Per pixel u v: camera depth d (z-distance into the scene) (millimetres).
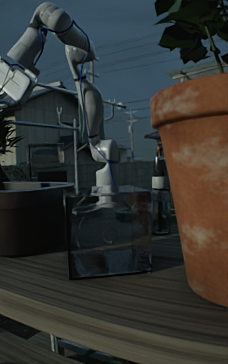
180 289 238
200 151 188
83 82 1178
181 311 200
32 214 338
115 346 187
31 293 239
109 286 252
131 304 216
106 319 195
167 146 223
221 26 183
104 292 240
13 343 807
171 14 200
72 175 6771
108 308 211
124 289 245
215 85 165
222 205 183
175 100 190
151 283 255
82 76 1172
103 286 252
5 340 820
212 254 198
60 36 902
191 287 232
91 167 7387
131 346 181
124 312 204
